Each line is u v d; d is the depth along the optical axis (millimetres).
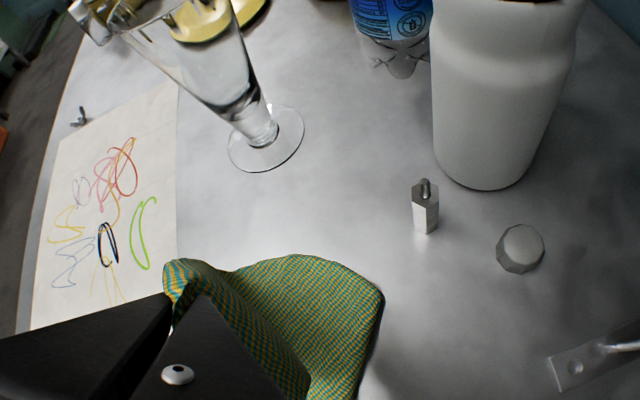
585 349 168
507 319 194
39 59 2737
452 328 202
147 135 359
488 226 221
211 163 312
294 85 325
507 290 201
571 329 179
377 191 255
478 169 206
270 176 287
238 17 386
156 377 54
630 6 248
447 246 224
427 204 193
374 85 298
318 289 233
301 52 343
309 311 227
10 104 2530
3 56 2558
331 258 243
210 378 57
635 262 180
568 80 247
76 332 61
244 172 297
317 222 258
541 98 144
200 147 325
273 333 139
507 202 224
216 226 282
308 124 299
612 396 155
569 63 133
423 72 290
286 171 285
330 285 231
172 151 335
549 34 113
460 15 123
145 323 74
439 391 188
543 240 206
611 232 193
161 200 311
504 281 204
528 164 209
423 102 277
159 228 298
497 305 199
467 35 129
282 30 370
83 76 483
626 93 227
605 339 166
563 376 166
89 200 345
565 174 219
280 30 371
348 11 354
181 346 67
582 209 206
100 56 493
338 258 242
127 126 379
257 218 274
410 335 207
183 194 307
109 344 60
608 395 156
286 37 362
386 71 301
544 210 214
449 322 204
